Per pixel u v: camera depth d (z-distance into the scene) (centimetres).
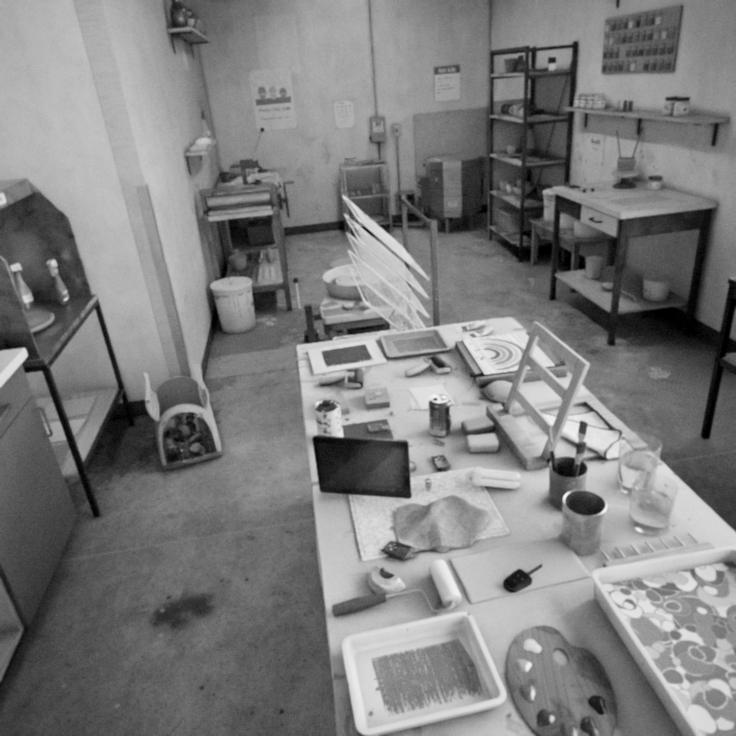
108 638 216.3
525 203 559.4
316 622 215.0
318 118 696.4
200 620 220.1
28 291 303.2
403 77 691.4
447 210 673.7
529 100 597.8
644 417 316.3
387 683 106.6
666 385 344.1
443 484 155.7
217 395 377.9
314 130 701.2
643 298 406.1
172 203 375.7
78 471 267.2
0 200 257.6
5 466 209.2
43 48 278.2
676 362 367.9
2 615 204.3
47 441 244.1
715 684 98.6
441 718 99.3
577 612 117.4
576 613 117.2
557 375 202.0
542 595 121.7
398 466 147.9
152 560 250.1
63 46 279.0
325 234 736.2
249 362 418.5
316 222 746.1
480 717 100.3
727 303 265.3
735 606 111.8
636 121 433.8
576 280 448.9
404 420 186.3
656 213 360.1
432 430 175.9
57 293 300.7
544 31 555.1
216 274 482.9
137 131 307.7
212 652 207.3
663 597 114.8
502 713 100.6
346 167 681.5
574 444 167.6
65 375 345.4
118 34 296.7
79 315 289.1
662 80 399.4
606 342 400.9
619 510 142.3
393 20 665.8
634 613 112.1
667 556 126.6
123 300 332.1
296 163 713.6
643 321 426.5
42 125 291.1
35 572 219.9
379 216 729.5
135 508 282.2
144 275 328.1
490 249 619.8
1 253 301.2
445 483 156.0
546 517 142.1
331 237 720.2
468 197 669.0
